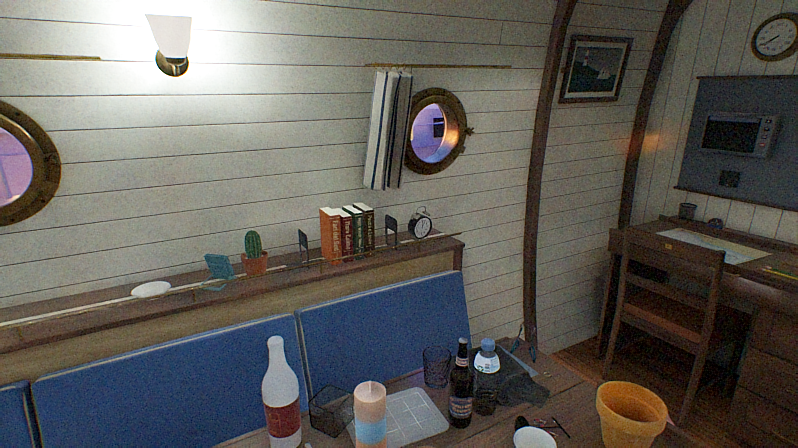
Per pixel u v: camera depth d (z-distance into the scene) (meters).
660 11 2.350
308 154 1.667
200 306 1.352
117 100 1.316
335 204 1.790
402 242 1.845
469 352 1.398
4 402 1.106
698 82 2.410
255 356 1.392
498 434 1.081
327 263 1.634
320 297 1.573
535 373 1.305
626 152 2.662
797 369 1.757
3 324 1.236
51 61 1.211
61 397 1.159
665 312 2.177
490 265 2.315
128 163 1.384
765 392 1.865
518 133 2.173
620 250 2.306
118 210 1.411
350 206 1.693
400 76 1.560
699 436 2.049
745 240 2.188
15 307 1.327
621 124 2.554
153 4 1.273
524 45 1.995
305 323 1.469
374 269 1.657
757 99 2.158
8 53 1.110
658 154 2.653
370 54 1.650
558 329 2.660
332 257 1.607
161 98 1.369
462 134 1.963
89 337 1.237
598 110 2.416
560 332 2.671
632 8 2.237
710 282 1.956
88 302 1.354
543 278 2.540
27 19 1.158
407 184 1.938
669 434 1.064
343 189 1.787
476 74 1.924
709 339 1.955
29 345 1.159
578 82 2.249
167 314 1.310
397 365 1.637
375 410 0.944
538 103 2.167
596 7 2.115
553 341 2.648
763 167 2.180
